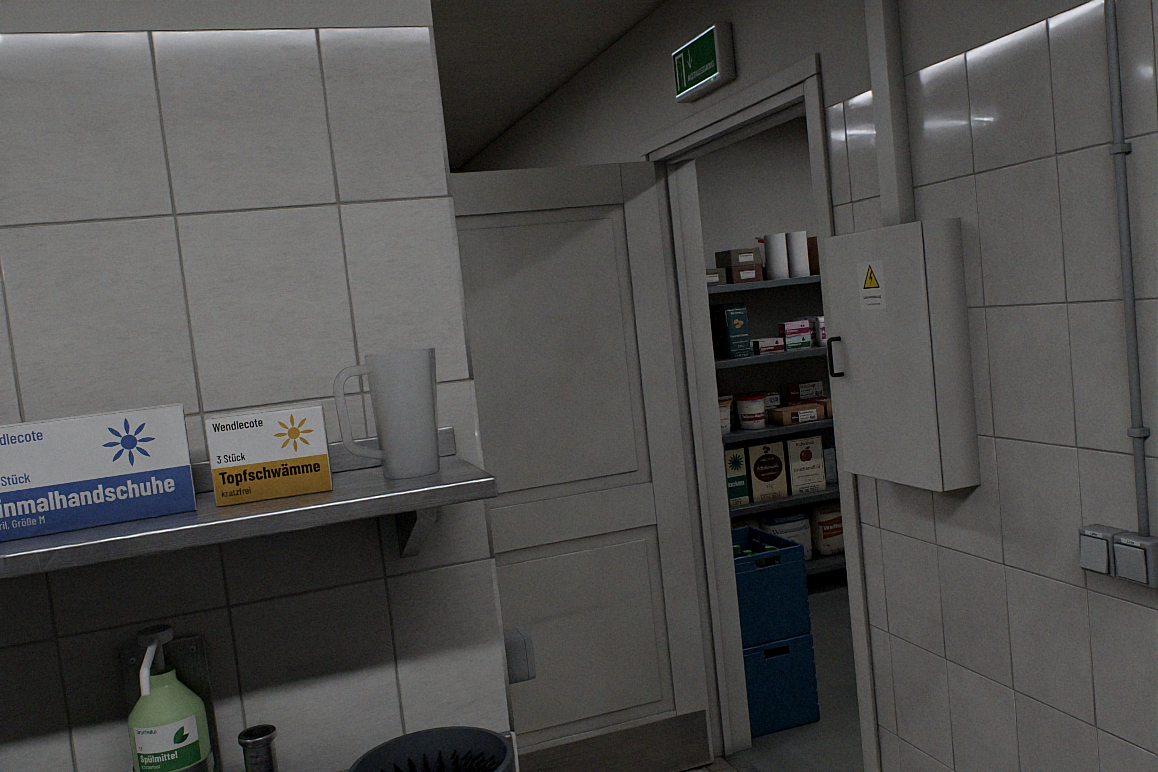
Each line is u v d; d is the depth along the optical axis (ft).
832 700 12.595
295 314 4.306
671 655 11.005
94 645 4.111
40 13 3.957
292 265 4.294
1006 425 6.243
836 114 7.540
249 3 4.198
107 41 4.036
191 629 4.226
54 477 3.538
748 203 17.791
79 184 4.024
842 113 7.466
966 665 6.909
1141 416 5.235
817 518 17.420
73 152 4.013
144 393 4.131
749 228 17.816
